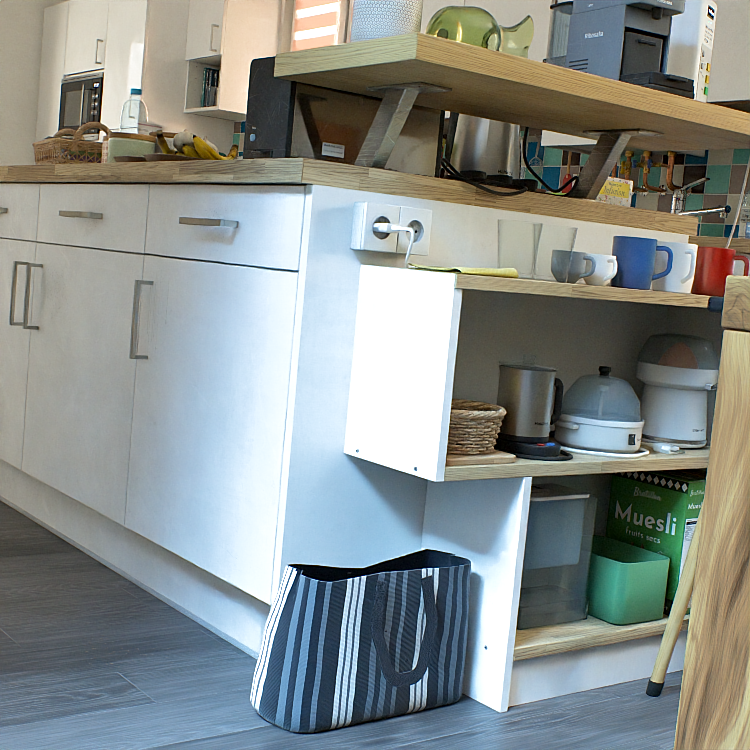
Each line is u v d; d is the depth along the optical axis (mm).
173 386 2337
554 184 4772
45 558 2722
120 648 2172
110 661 2101
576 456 2129
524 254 2268
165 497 2356
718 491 1001
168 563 2469
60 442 2782
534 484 2236
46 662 2066
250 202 2118
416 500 2185
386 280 1983
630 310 2468
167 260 2368
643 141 2468
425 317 1900
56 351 2812
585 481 2452
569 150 4391
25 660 2066
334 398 2045
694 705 1016
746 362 981
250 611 2207
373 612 1878
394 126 2041
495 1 4560
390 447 1966
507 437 2095
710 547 1006
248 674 2101
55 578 2572
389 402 1970
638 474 2383
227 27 6256
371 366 2012
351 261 2030
